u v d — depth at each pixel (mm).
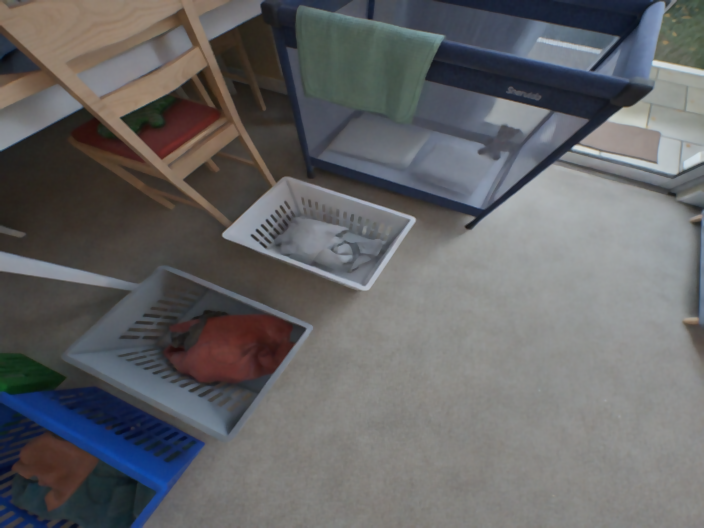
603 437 829
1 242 1096
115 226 1146
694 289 1073
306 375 891
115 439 648
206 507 730
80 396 767
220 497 741
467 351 939
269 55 1399
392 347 939
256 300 1007
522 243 1155
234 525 715
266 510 730
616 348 956
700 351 959
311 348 931
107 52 500
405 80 626
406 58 583
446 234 1168
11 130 484
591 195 1294
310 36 622
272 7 602
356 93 722
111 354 749
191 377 795
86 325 949
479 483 769
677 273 1105
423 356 928
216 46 1103
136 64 586
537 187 1310
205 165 1325
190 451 726
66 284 1019
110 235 1124
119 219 1163
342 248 960
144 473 564
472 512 739
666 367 930
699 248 1165
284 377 886
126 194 1228
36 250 1083
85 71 523
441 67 599
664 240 1181
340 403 855
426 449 803
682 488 775
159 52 610
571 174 1357
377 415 842
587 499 758
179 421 821
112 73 560
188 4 535
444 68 599
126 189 1242
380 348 937
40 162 1307
